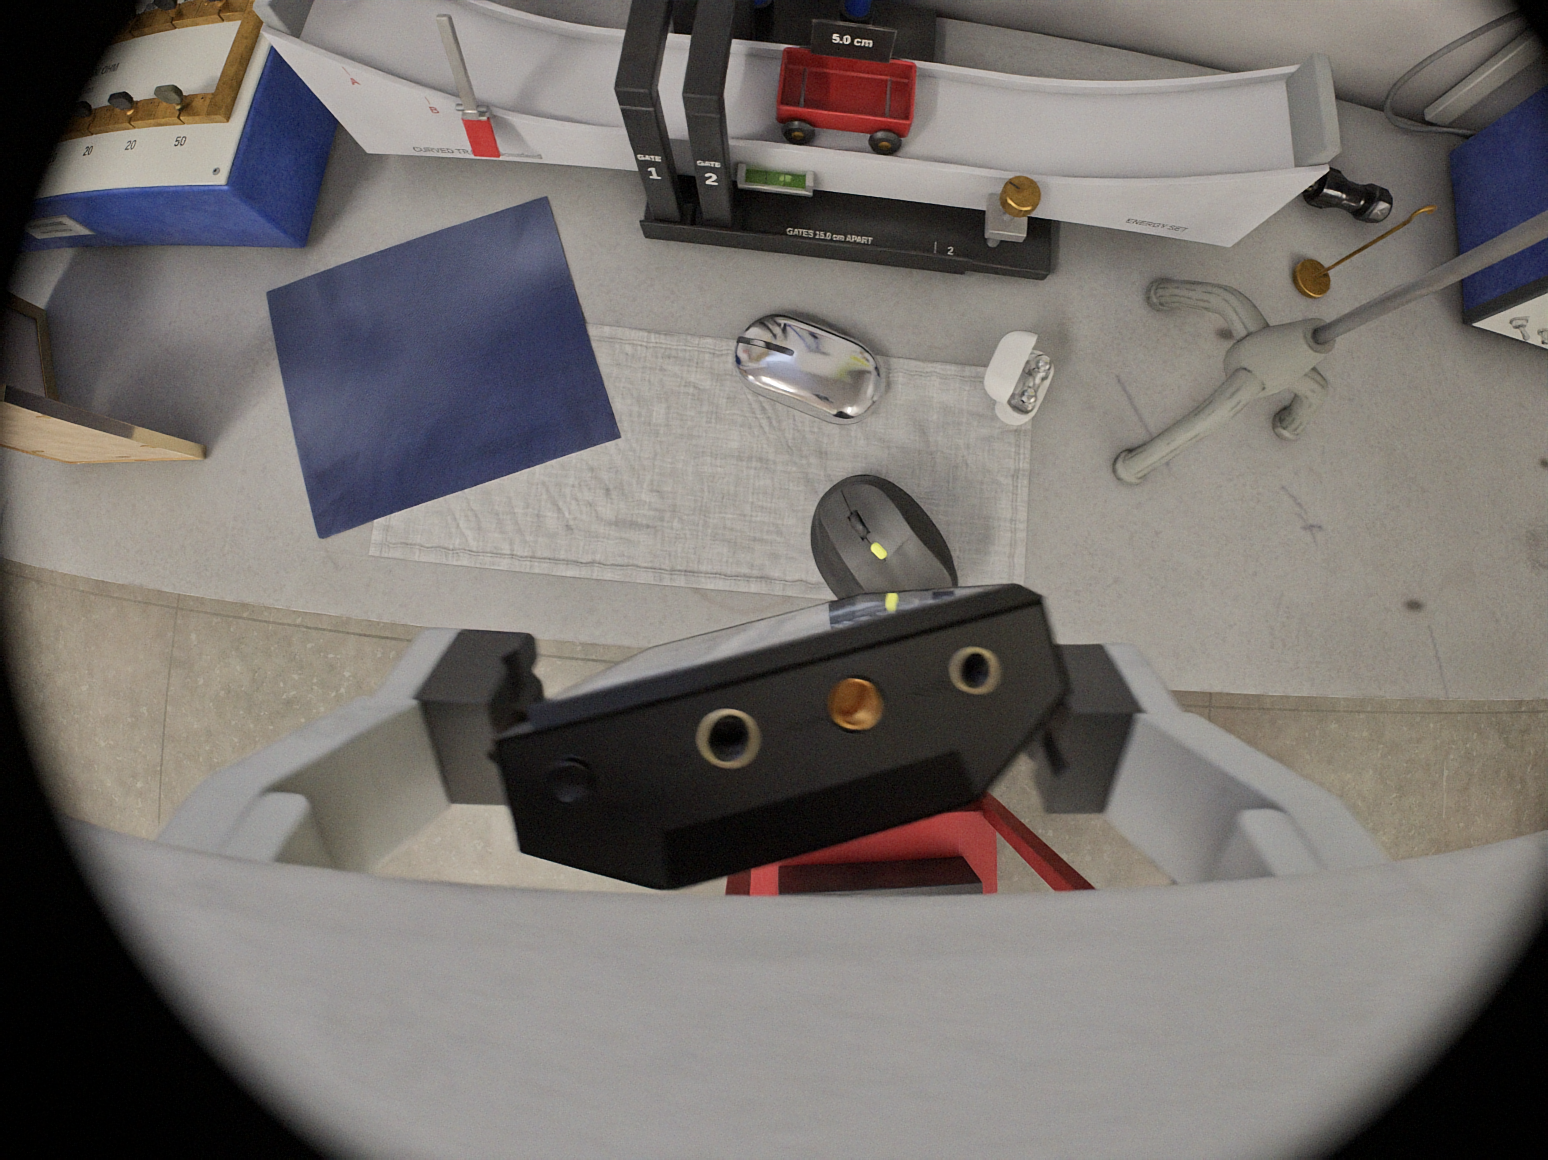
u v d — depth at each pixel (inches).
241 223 17.54
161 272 19.03
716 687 3.21
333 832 2.95
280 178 17.58
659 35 14.27
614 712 3.14
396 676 3.40
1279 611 20.07
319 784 2.86
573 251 20.02
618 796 3.09
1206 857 3.19
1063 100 18.68
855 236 19.93
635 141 15.80
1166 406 20.68
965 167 18.01
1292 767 48.35
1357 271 21.90
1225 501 20.41
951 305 20.62
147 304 18.87
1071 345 20.72
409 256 19.59
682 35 18.05
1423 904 2.03
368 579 18.35
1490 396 21.71
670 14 14.78
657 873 3.06
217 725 43.41
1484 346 21.96
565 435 19.18
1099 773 3.61
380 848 3.20
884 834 40.16
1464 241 21.75
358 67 15.24
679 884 3.06
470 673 3.48
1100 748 3.54
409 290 19.45
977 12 22.34
